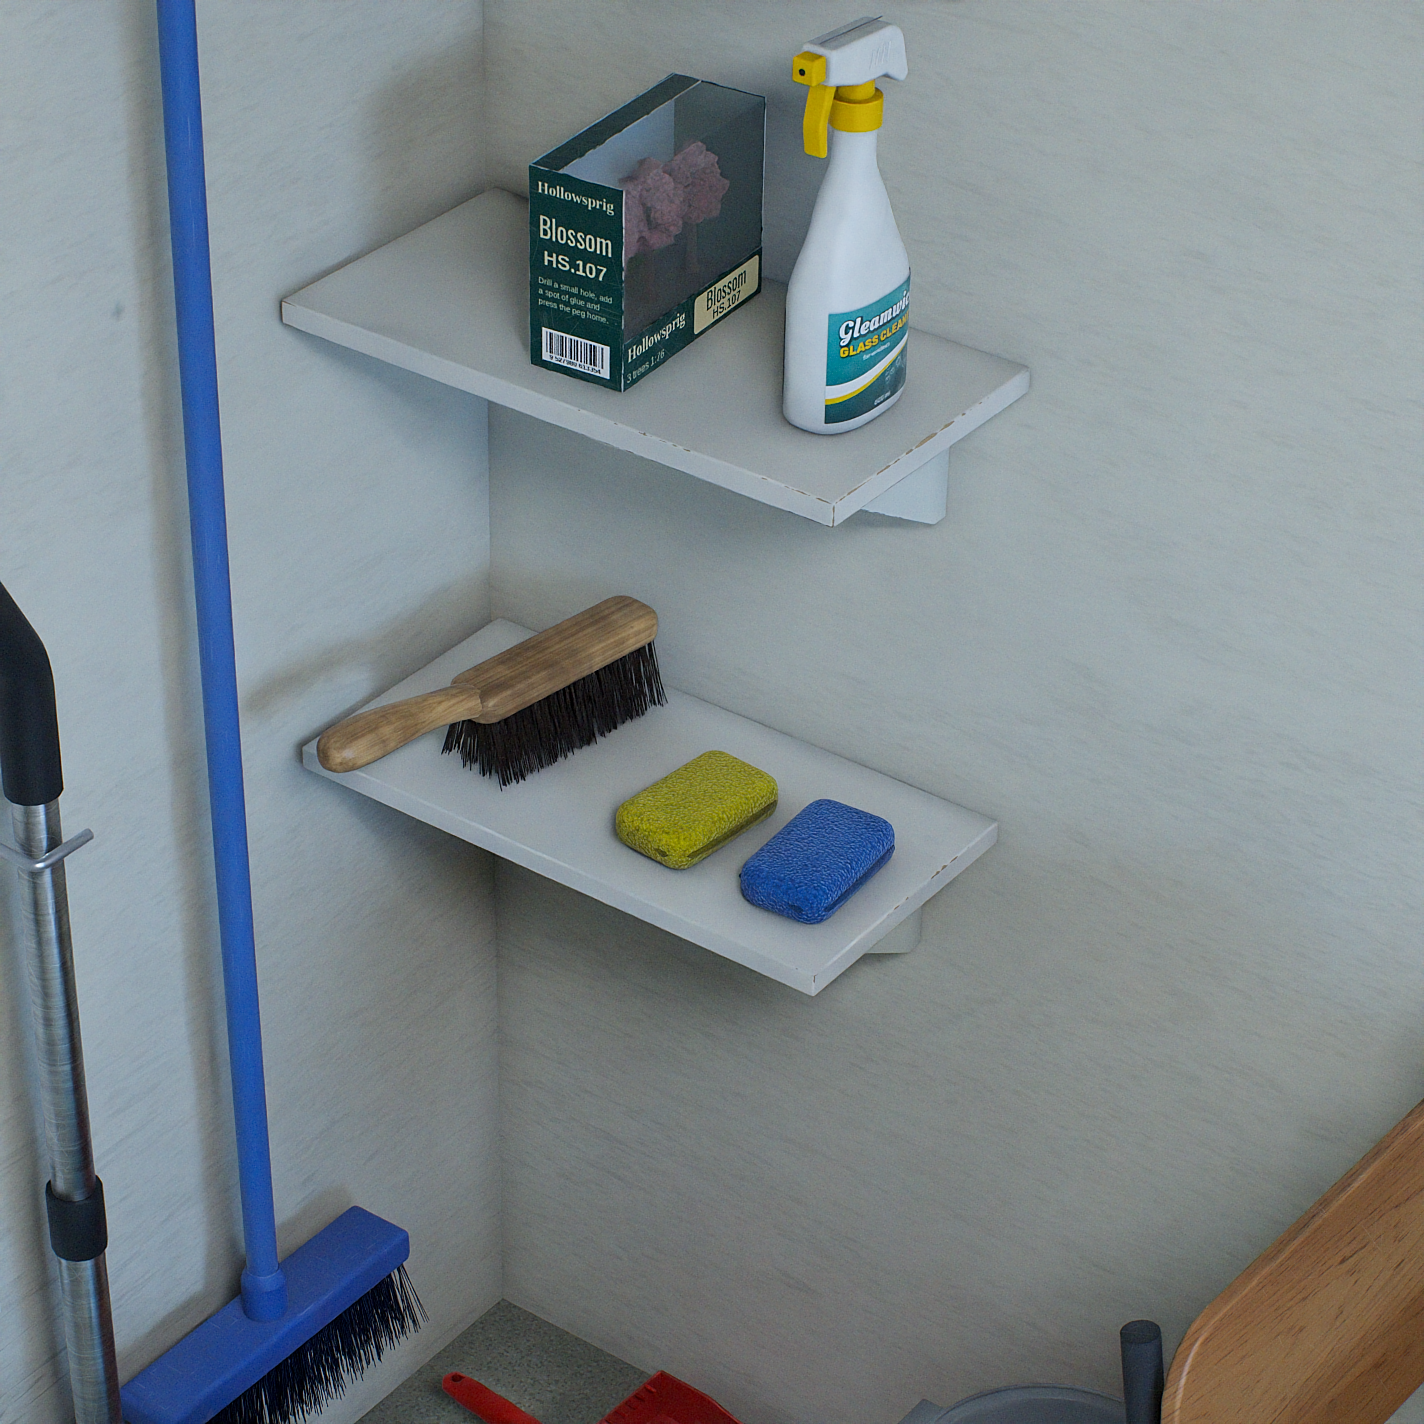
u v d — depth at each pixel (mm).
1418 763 2351
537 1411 3061
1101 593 2447
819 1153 2853
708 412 2337
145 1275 2727
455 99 2557
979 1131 2737
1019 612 2496
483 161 2609
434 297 2465
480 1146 3061
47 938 2363
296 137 2431
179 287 2299
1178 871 2511
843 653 2609
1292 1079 2531
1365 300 2224
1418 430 2242
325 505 2594
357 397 2582
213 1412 2692
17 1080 2524
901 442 2310
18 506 2329
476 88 2573
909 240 2414
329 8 2413
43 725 2277
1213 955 2525
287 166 2434
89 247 2302
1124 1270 2709
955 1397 2883
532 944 2948
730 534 2625
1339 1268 2079
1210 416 2331
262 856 2673
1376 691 2346
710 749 2655
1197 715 2443
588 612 2669
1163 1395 1972
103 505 2397
